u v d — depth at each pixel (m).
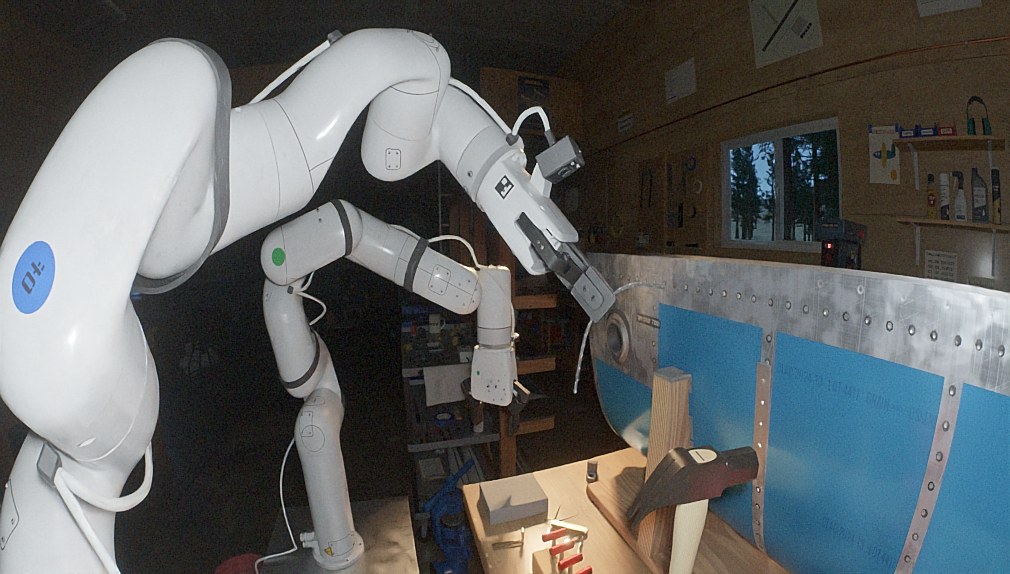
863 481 0.259
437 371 1.606
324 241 0.573
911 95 1.127
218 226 0.187
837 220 1.385
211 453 2.267
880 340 0.247
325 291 10.273
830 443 0.303
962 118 0.823
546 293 2.016
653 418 0.554
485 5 3.816
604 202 4.505
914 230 1.171
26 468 0.059
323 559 0.673
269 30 3.543
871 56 1.331
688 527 0.241
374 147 0.363
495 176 0.372
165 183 0.118
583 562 0.580
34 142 1.364
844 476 0.283
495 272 0.749
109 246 0.087
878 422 0.246
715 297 0.473
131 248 0.099
